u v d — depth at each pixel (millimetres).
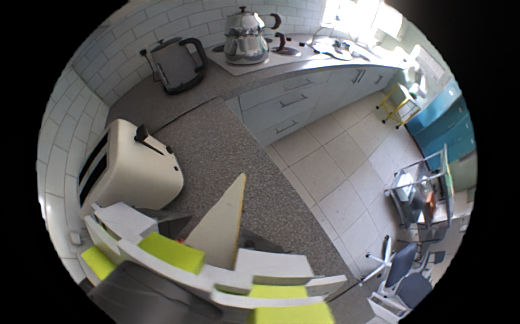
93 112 295
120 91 441
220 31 483
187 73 351
